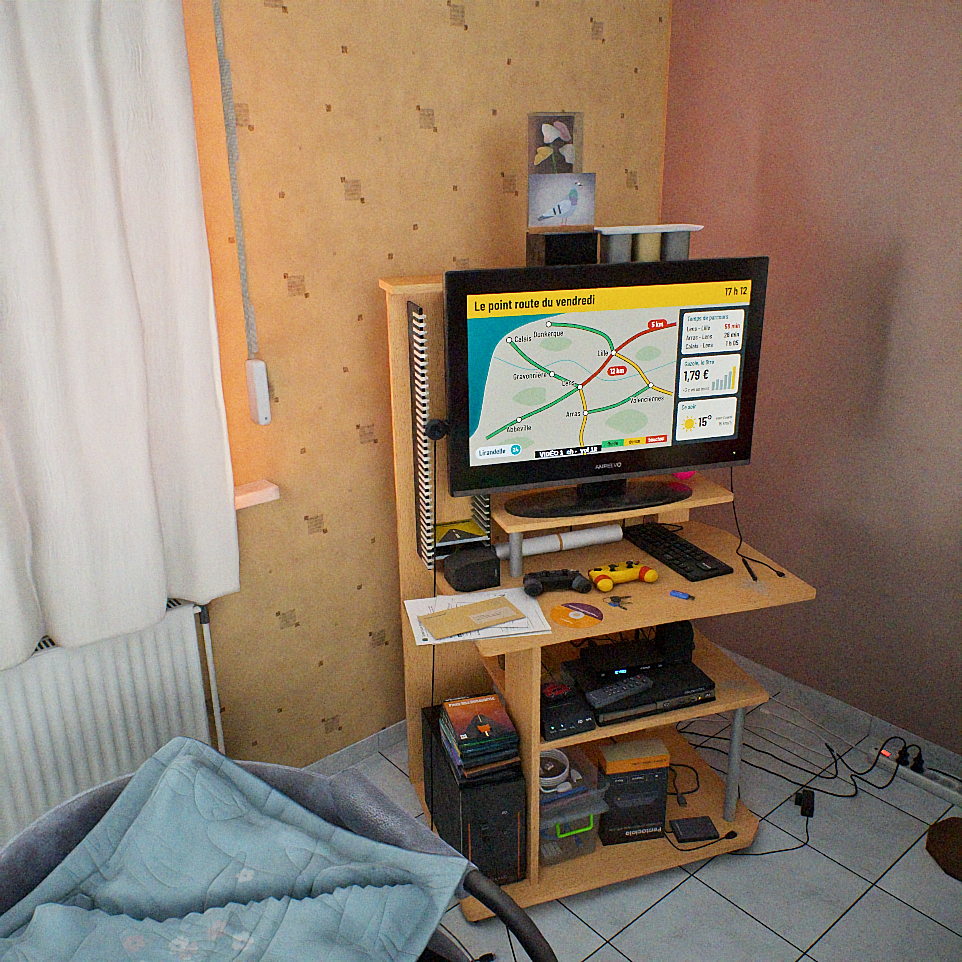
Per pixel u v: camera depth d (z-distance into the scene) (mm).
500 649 1911
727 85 2723
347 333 2355
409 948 1311
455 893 1509
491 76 2445
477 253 2568
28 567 1894
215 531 2072
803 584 2163
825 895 2240
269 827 1473
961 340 2375
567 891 2174
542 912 2201
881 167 2431
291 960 1235
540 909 2210
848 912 2189
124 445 1849
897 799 2569
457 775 2085
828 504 2786
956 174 2292
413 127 2328
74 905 1358
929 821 2483
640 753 2247
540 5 2492
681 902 2225
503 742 2067
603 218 2862
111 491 1877
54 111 1641
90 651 2026
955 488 2476
